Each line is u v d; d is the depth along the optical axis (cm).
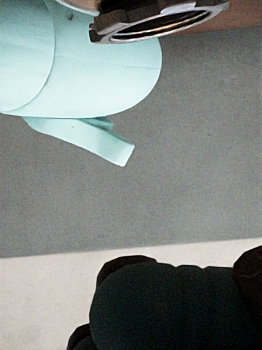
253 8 58.3
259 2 56.3
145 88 44.3
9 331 69.4
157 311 7.1
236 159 67.3
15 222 68.9
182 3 18.1
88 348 8.6
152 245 68.0
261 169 67.2
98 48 40.2
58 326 69.0
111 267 7.9
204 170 67.6
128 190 68.1
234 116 67.3
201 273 7.5
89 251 68.5
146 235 68.1
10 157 68.9
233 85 67.2
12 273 69.3
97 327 7.4
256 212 67.3
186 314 7.1
